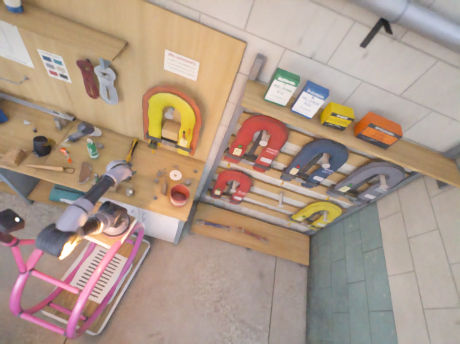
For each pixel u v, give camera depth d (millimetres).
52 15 1268
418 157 1438
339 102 1417
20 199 2350
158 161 2013
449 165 1490
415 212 1731
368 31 1092
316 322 2382
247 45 1248
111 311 1965
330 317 2217
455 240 1423
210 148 1999
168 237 2323
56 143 1841
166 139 1837
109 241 1481
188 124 1614
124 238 1515
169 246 2527
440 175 1411
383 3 910
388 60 1177
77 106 1854
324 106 1459
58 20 1262
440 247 1491
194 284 2416
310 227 2657
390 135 1297
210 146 1943
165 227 2098
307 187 2042
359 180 1831
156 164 1994
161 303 2256
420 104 1331
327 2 1033
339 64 1237
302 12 1081
